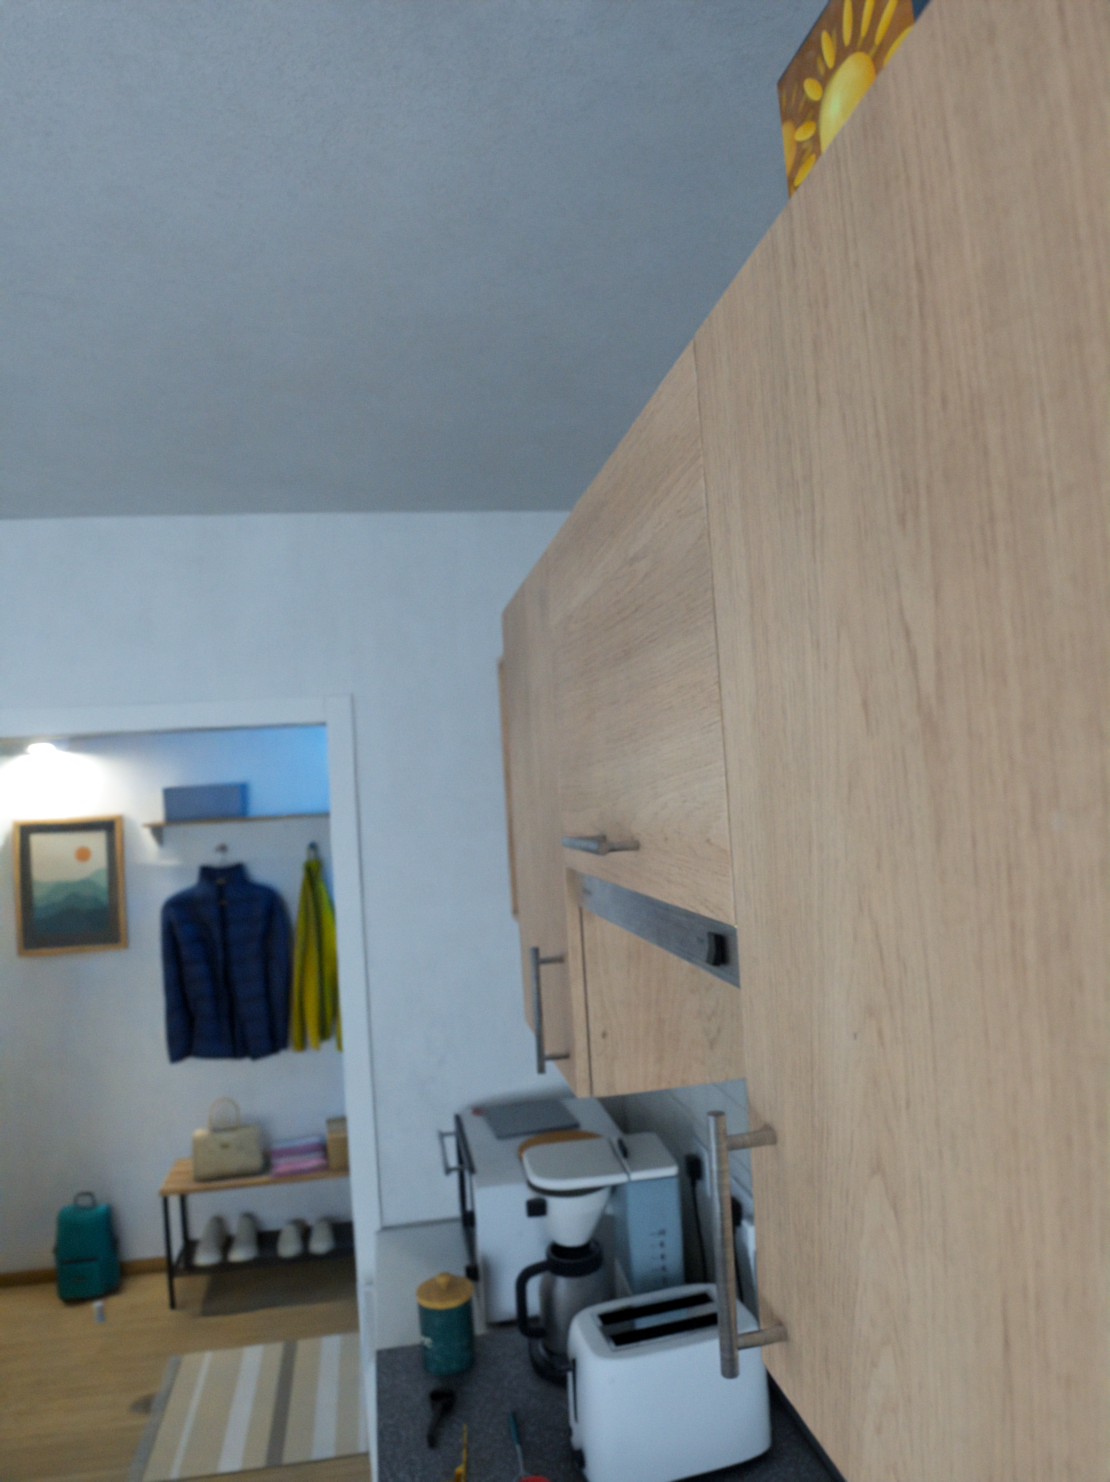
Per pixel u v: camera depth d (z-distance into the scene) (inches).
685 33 33.50
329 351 57.17
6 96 33.89
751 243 47.95
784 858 22.40
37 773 147.51
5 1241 141.93
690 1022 49.61
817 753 20.48
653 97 36.85
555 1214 58.76
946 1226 16.23
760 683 23.30
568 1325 58.42
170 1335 126.90
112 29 31.31
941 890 16.11
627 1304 53.21
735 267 50.25
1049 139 12.43
